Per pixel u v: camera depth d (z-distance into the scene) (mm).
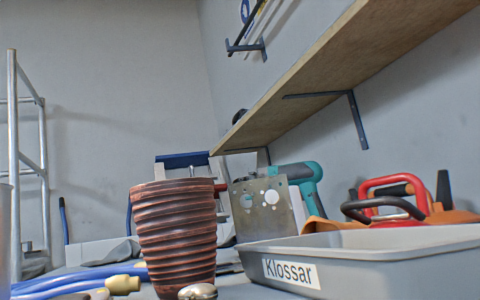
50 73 2460
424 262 164
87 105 2428
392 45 792
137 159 2367
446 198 670
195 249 301
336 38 725
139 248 909
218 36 2262
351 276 189
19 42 2495
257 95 1739
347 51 792
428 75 793
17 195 1549
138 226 324
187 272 298
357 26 688
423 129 820
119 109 2446
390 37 753
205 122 2491
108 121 2414
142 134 2417
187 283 298
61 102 2413
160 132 2435
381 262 168
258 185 573
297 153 1405
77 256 987
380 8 636
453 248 164
